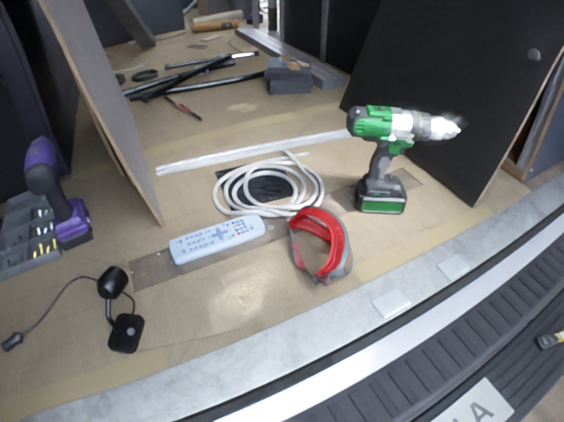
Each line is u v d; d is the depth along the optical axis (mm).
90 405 408
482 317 604
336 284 583
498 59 633
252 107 1099
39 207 722
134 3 1838
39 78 686
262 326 523
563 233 772
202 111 1084
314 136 935
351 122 583
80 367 450
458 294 631
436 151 799
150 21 1971
